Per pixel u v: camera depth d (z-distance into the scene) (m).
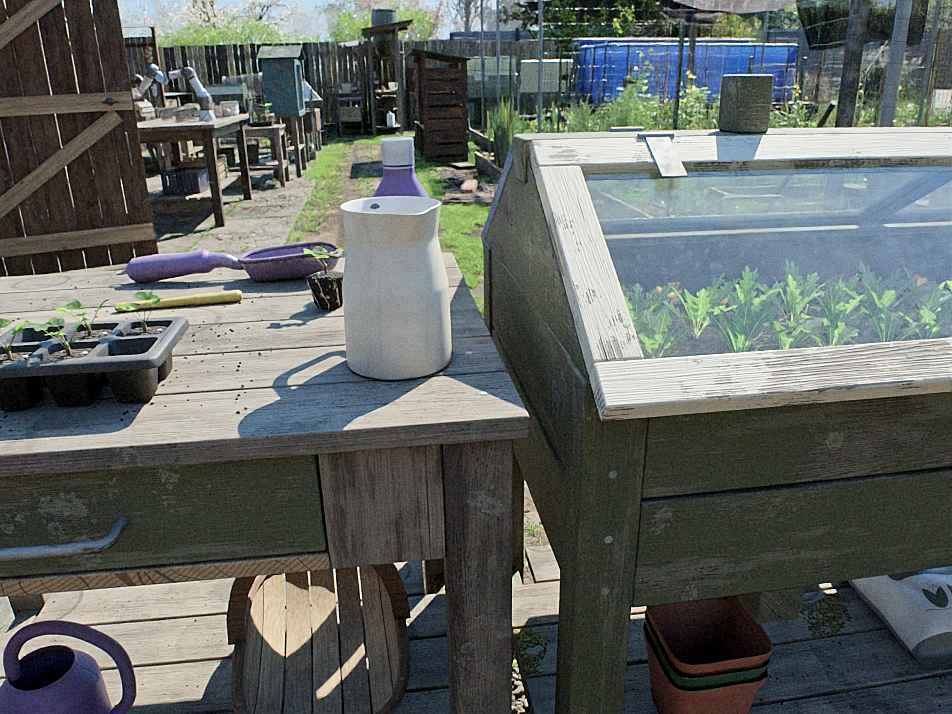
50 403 0.628
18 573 0.600
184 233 5.312
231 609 0.939
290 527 0.619
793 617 0.738
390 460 0.608
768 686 0.997
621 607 0.692
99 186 4.150
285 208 6.254
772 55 14.569
